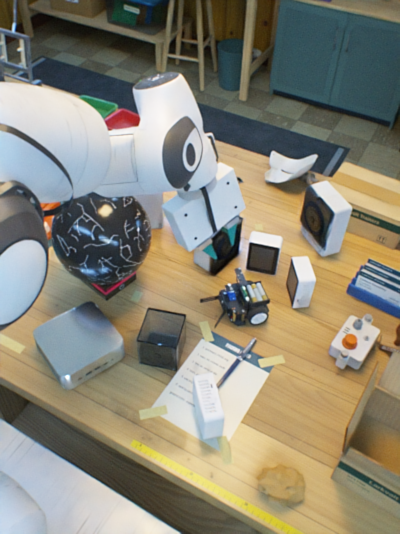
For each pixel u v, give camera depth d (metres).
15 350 1.041
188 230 0.905
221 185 0.906
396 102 3.111
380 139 3.182
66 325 1.027
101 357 0.981
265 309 1.076
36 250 0.402
